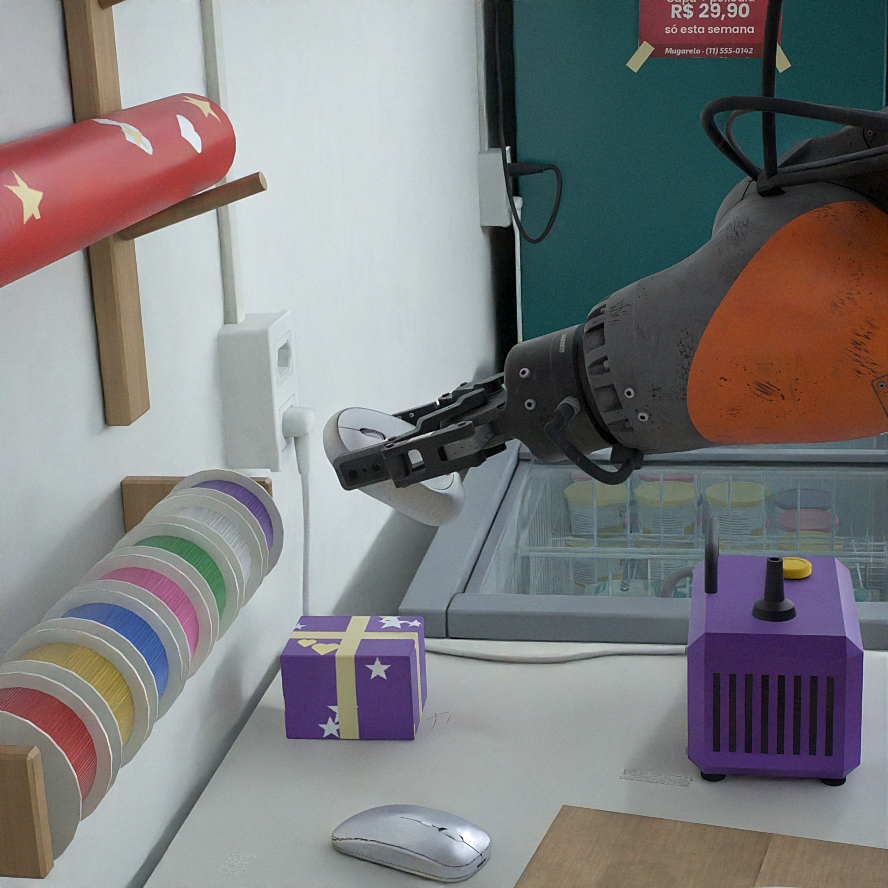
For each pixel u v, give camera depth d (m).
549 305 2.698
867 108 2.531
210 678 1.292
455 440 0.973
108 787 0.804
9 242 0.745
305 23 1.560
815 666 1.164
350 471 1.026
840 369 0.883
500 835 1.155
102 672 0.816
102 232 0.873
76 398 1.028
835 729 1.175
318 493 1.620
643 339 0.939
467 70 2.482
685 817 1.167
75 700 0.777
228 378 1.312
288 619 1.515
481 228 2.625
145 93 1.143
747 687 1.176
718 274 0.920
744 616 1.208
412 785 1.229
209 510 1.023
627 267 2.660
